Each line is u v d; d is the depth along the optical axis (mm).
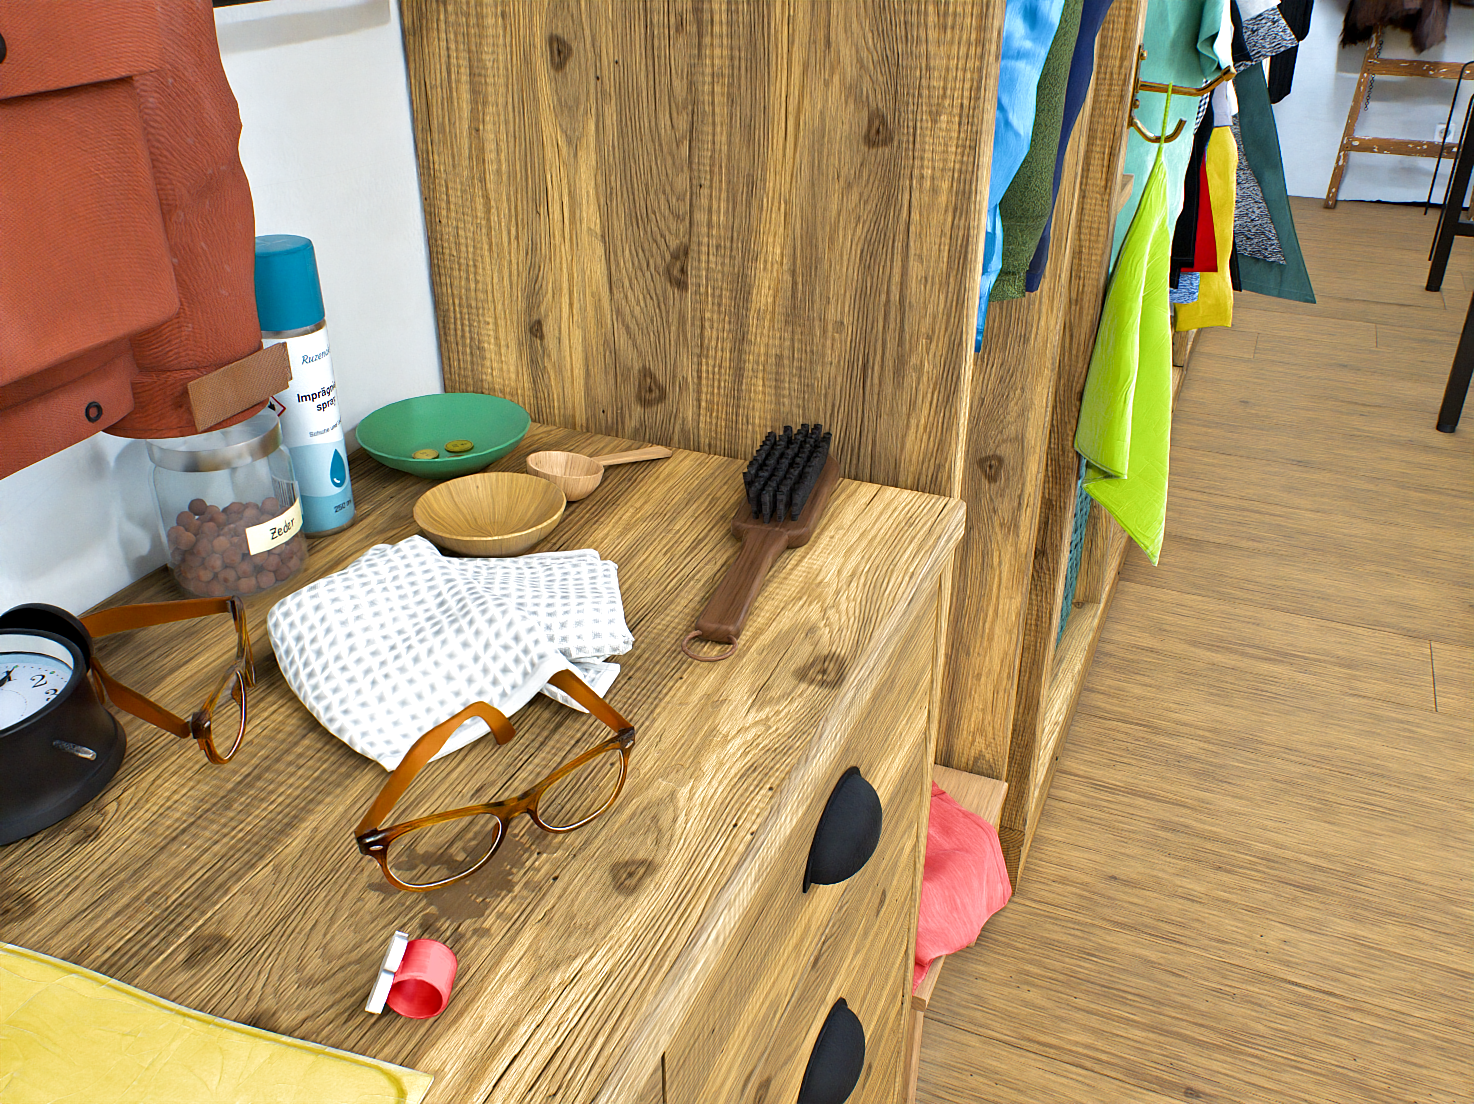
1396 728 2021
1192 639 2249
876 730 847
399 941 502
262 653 746
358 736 656
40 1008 513
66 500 768
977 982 1565
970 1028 1504
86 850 599
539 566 800
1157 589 2401
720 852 599
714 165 911
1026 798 1618
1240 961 1595
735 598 777
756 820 619
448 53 955
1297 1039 1491
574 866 590
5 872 586
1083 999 1542
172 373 594
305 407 829
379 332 1011
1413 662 2186
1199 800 1866
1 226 451
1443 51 4758
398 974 502
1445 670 2165
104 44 467
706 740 674
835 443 970
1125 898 1691
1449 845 1783
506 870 587
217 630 768
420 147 1001
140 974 533
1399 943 1623
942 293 885
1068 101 966
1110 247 1304
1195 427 3079
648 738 676
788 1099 814
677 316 976
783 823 636
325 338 828
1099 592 2128
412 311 1045
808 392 960
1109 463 1330
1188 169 2235
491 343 1056
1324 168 5081
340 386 980
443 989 504
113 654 745
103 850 599
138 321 513
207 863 591
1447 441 3009
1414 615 2321
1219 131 2282
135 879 582
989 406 1357
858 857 756
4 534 733
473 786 641
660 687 717
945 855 1398
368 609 704
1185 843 1785
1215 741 1991
